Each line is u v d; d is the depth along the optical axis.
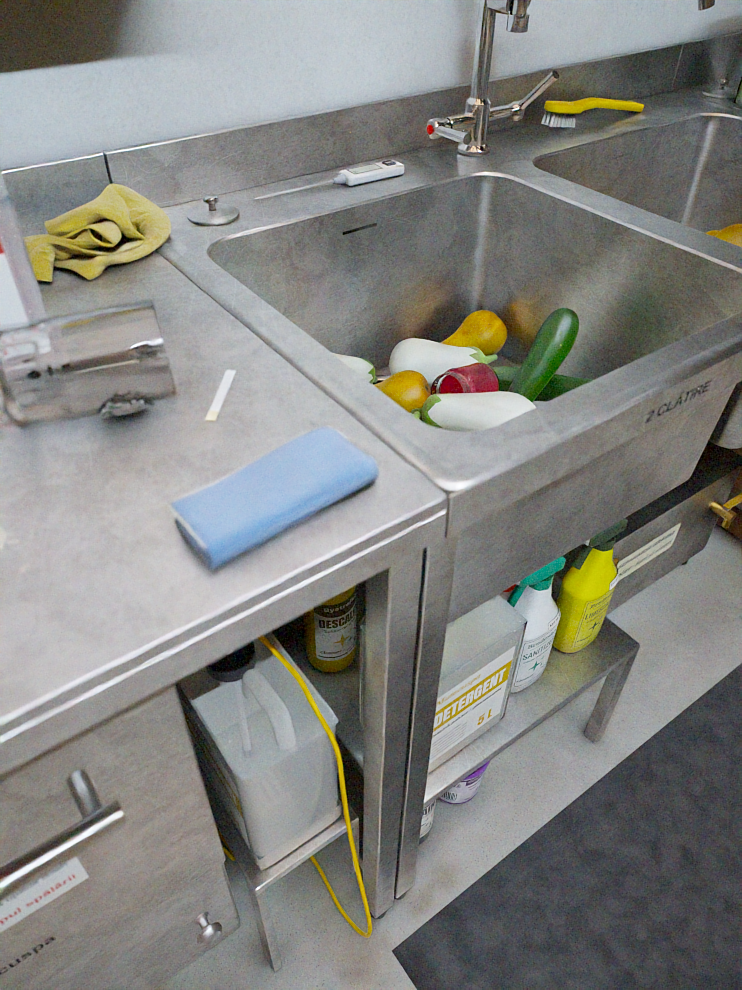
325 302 1.058
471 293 1.224
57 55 0.827
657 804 1.303
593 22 1.254
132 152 0.918
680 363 0.706
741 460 1.531
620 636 1.222
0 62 0.800
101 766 0.624
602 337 1.056
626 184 1.316
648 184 1.353
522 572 0.848
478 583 0.795
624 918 1.166
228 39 0.924
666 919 1.166
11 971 0.720
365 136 1.100
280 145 1.028
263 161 1.027
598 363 1.079
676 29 1.380
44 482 0.568
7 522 0.535
